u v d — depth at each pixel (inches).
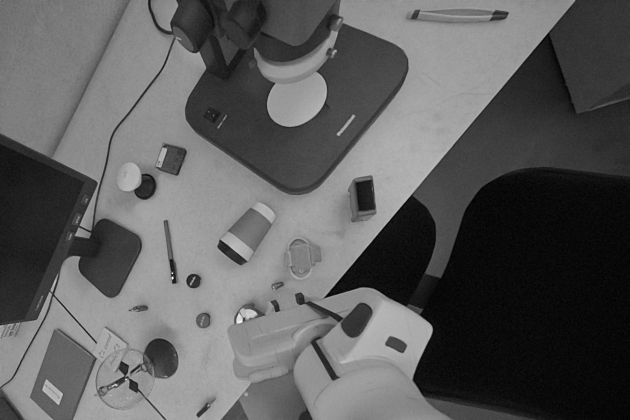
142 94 22.83
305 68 12.35
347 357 8.34
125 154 23.61
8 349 29.14
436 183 38.52
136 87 23.30
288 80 12.98
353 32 15.81
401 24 15.95
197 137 20.95
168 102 22.03
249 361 11.47
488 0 14.46
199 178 20.81
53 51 22.00
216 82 19.09
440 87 15.17
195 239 20.83
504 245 15.16
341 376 8.07
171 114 21.89
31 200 14.71
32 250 16.41
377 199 16.23
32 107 23.31
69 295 25.83
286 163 17.12
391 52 15.05
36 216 15.45
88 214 25.12
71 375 24.88
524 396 11.43
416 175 15.51
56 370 25.64
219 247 17.65
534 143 34.71
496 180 17.44
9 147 12.54
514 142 35.45
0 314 16.95
